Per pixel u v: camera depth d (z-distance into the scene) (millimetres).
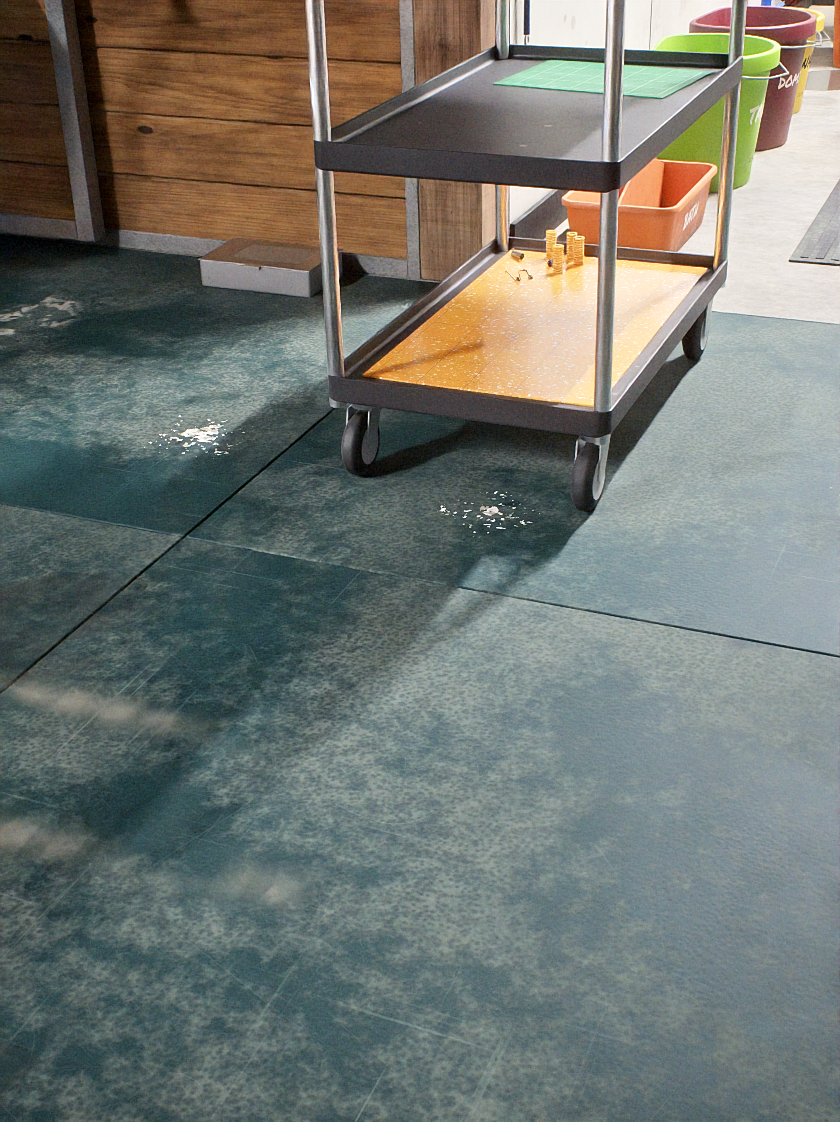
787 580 2043
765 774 1667
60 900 1519
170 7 3173
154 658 1914
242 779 1686
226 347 2891
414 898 1505
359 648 1921
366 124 2265
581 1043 1334
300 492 2325
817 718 1758
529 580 2063
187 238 3404
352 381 2265
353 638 1943
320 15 2036
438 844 1577
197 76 3219
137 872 1552
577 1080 1298
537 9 3192
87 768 1713
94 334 2975
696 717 1766
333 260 2195
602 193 1988
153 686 1857
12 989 1413
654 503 2258
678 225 3258
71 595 2063
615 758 1700
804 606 1982
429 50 2980
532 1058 1321
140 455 2463
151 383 2739
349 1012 1374
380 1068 1316
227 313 3063
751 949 1430
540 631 1945
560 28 3348
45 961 1444
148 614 2012
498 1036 1344
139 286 3230
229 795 1661
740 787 1648
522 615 1982
